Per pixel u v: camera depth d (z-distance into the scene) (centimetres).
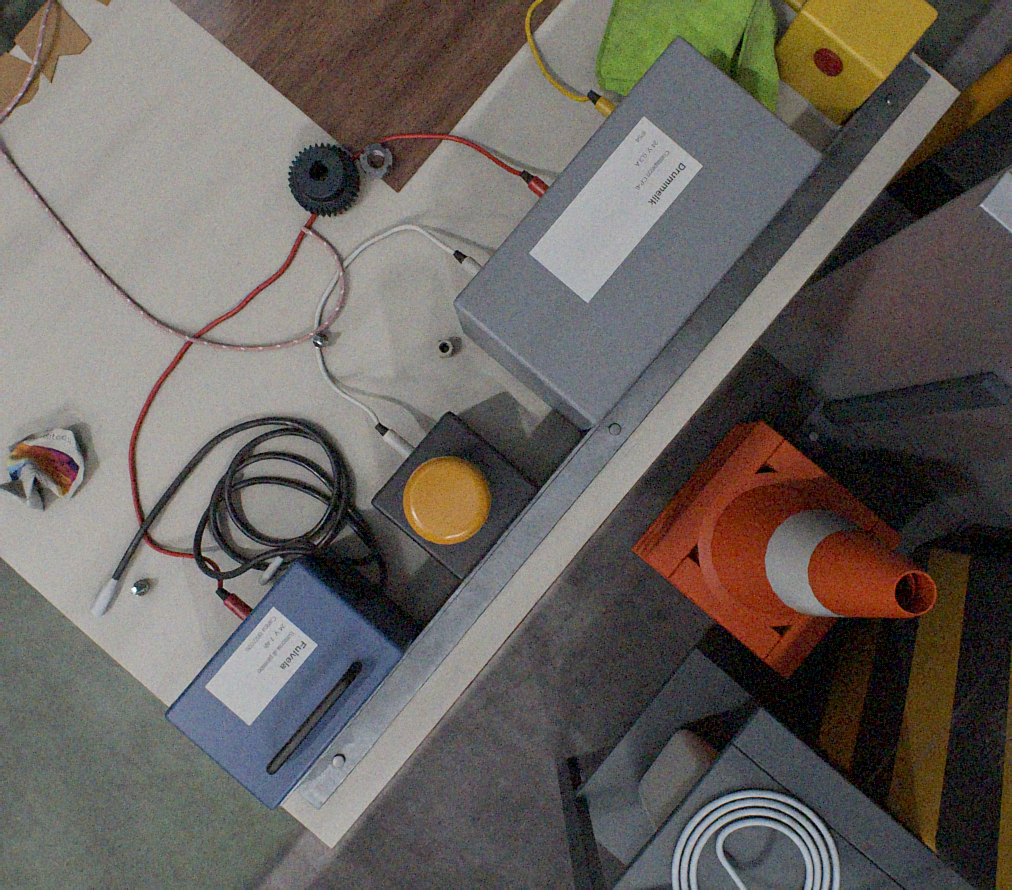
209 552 68.6
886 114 69.8
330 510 67.6
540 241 57.6
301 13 70.4
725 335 69.4
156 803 154.2
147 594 68.5
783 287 69.6
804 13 61.5
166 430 69.0
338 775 67.5
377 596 65.6
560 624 155.6
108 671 155.2
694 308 57.5
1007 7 160.7
